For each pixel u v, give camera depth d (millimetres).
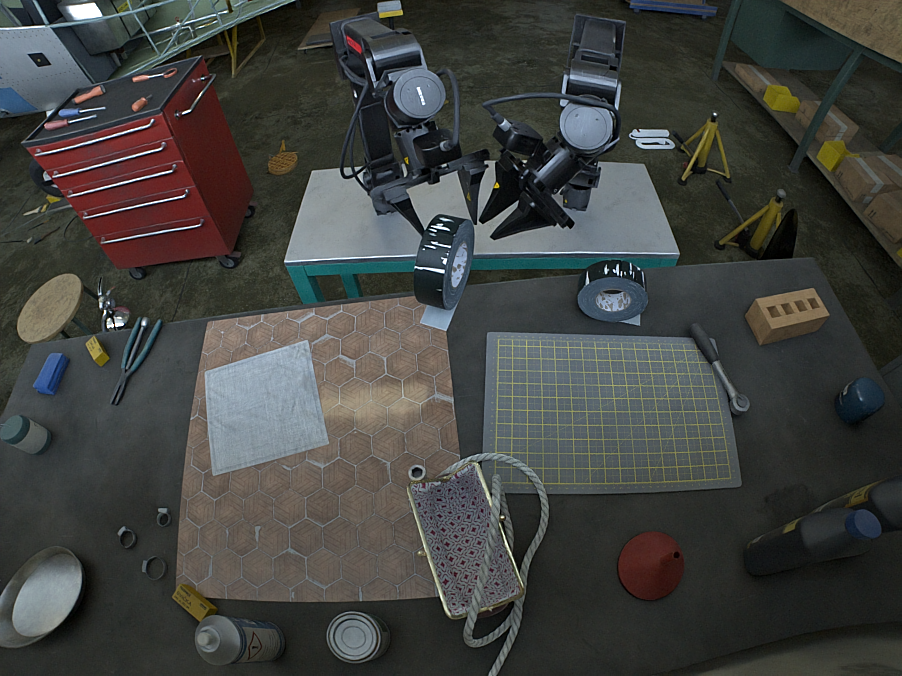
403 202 615
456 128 488
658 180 2461
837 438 735
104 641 611
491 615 587
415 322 935
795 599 595
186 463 792
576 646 605
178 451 807
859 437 730
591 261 1009
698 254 2154
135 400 870
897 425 735
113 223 1874
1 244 2618
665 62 3334
